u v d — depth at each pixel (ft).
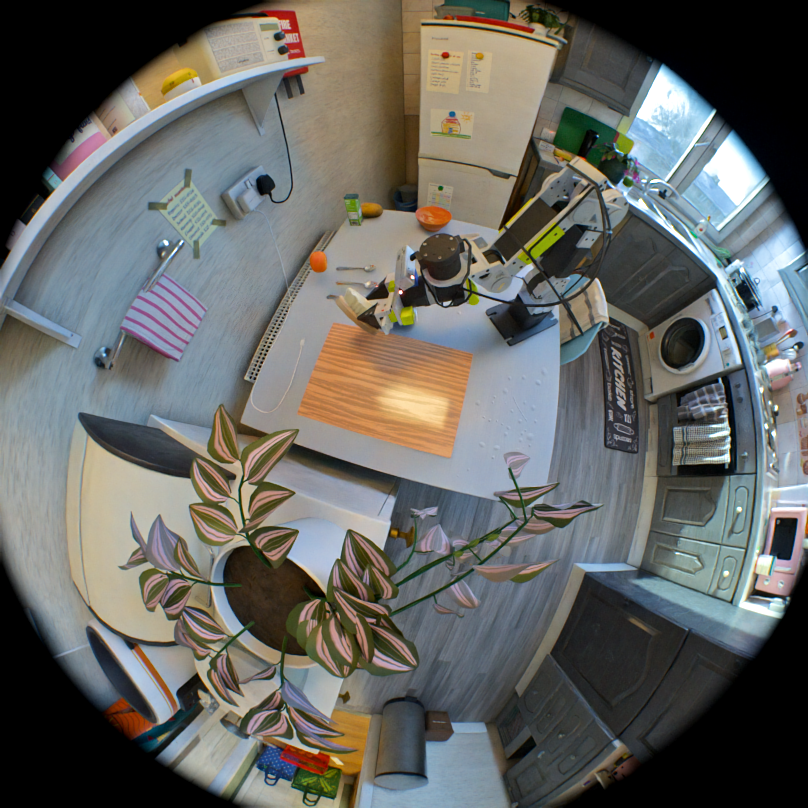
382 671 0.348
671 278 2.603
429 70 1.078
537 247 0.889
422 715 2.320
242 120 0.689
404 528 3.735
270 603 0.504
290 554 0.513
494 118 1.633
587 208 0.620
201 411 1.609
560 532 3.593
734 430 1.596
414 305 1.322
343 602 0.421
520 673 2.791
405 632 3.230
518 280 2.001
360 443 1.667
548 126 2.068
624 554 3.333
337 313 1.932
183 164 0.586
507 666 2.883
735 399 1.597
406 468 1.620
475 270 1.012
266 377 1.808
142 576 0.333
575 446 3.971
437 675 2.917
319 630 0.400
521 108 1.339
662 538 2.582
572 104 1.361
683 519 2.259
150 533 0.351
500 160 2.297
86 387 0.579
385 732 1.826
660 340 3.534
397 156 3.412
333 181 2.154
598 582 2.536
